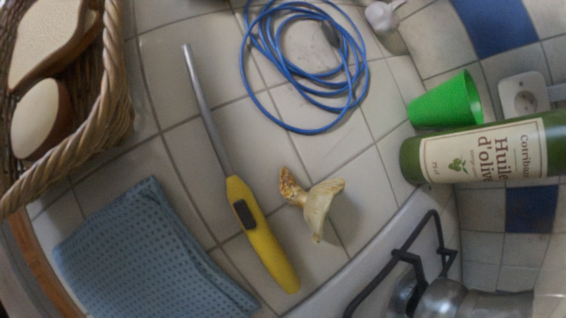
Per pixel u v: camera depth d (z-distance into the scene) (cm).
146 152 11.8
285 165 17.7
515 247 24.9
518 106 18.5
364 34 25.9
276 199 16.9
